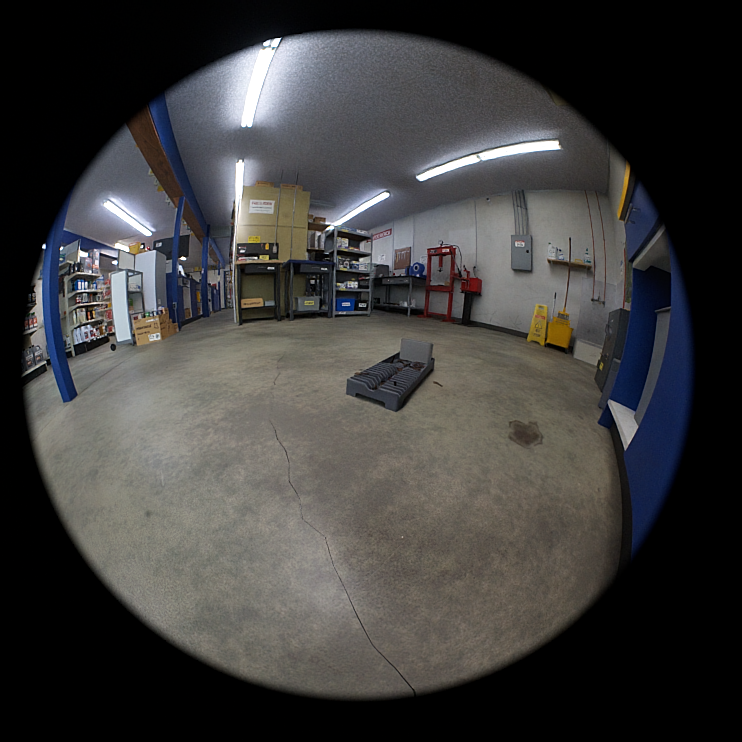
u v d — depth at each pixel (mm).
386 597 130
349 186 2865
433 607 106
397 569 171
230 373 800
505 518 216
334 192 3104
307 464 370
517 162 1134
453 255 3227
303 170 2203
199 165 1267
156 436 337
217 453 352
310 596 127
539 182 1280
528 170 1170
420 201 3255
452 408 595
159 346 1305
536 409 550
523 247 2101
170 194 1342
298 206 2557
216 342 1405
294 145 1511
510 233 2278
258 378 768
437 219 3468
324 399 638
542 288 2110
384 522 251
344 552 199
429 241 3841
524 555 135
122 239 1900
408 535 225
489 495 273
